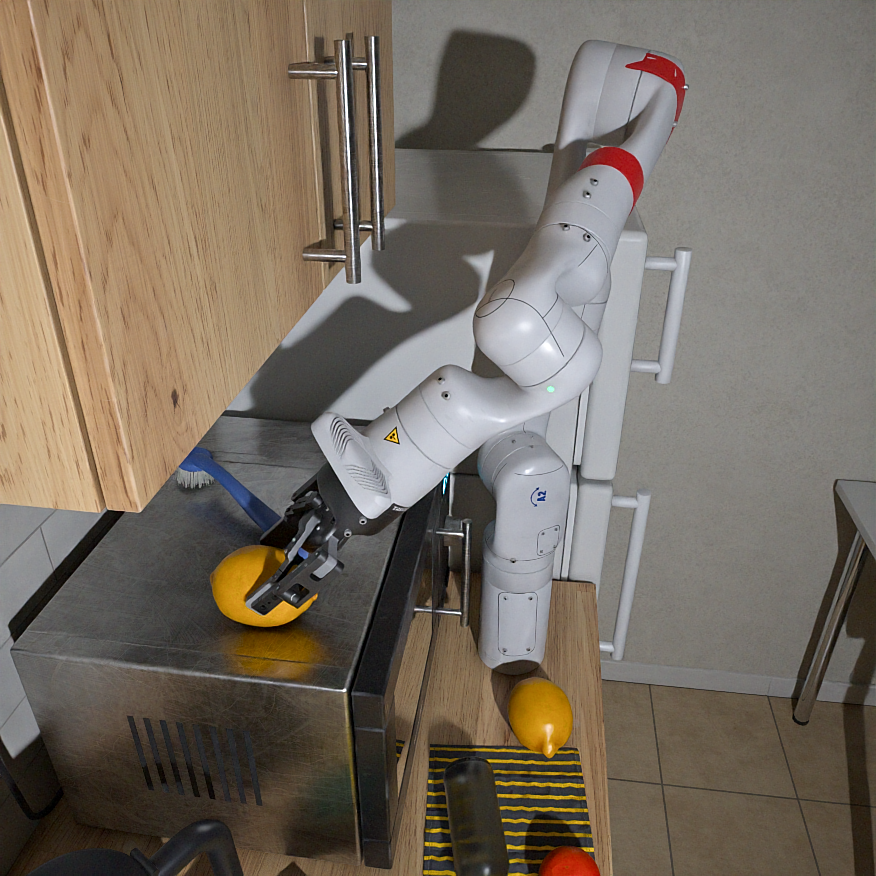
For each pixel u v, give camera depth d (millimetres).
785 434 1754
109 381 328
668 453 1819
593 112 711
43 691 698
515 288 549
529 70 1457
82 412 342
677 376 1721
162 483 381
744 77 1413
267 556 684
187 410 403
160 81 349
